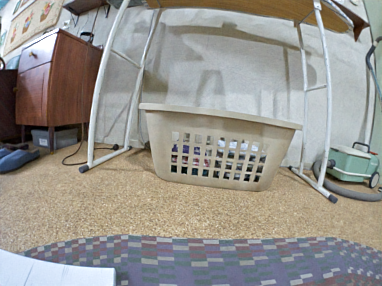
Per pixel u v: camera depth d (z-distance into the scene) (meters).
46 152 0.576
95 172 0.483
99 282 0.130
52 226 0.203
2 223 0.135
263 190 0.498
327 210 0.368
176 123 0.427
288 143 0.431
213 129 0.424
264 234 0.287
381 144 0.619
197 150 0.627
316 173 0.589
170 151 0.462
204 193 0.456
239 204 0.409
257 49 0.718
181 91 0.812
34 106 0.480
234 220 0.336
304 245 0.237
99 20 0.716
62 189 0.333
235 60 0.747
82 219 0.254
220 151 0.507
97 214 0.283
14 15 0.621
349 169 0.544
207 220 0.330
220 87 0.791
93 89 0.789
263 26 0.675
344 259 0.172
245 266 0.202
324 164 0.481
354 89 0.685
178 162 0.473
